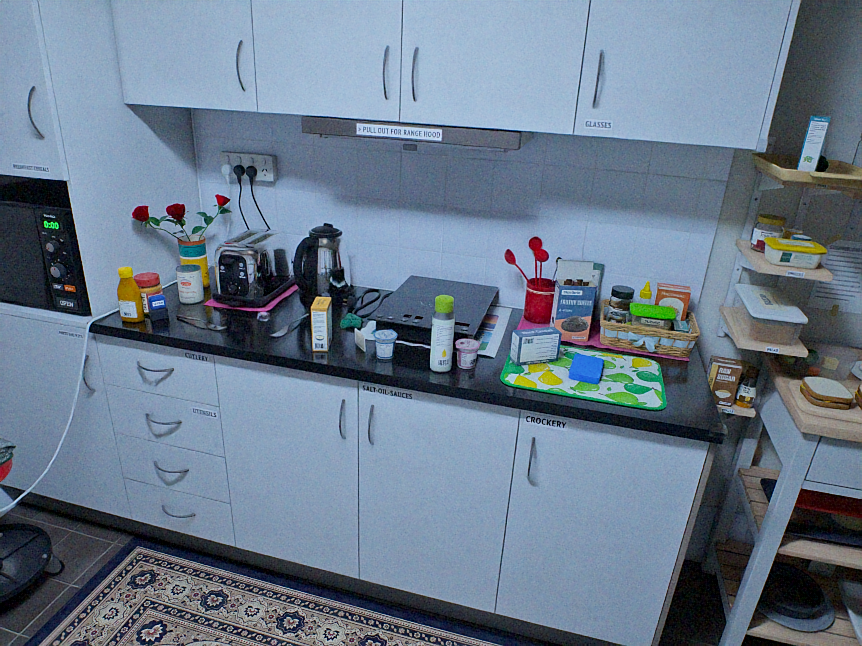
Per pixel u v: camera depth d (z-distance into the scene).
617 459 1.455
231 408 1.722
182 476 1.886
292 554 1.889
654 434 1.405
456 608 1.887
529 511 1.583
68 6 1.500
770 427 1.714
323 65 1.538
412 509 1.687
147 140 1.848
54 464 2.036
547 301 1.827
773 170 1.394
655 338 1.681
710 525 2.103
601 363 1.574
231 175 2.037
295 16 1.509
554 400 1.435
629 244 1.811
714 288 1.802
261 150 2.010
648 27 1.318
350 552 1.817
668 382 1.547
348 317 1.796
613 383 1.515
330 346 1.649
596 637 1.690
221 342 1.639
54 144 1.538
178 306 1.859
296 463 1.736
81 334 1.768
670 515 1.476
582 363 1.568
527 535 1.615
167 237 2.007
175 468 1.881
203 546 2.098
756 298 1.637
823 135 1.330
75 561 2.038
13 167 1.601
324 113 1.586
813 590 1.844
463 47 1.434
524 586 1.687
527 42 1.393
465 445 1.557
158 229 1.862
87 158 1.634
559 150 1.762
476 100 1.473
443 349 1.508
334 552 1.835
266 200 2.077
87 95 1.601
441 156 1.860
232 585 1.973
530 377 1.525
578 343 1.741
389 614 1.901
